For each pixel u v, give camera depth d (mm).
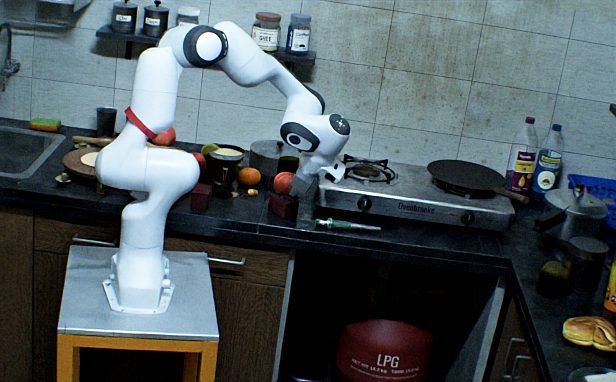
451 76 3132
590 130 3178
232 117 3218
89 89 3201
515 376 2505
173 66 2249
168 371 2905
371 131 3215
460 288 3352
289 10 3075
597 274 2513
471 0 3036
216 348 2256
